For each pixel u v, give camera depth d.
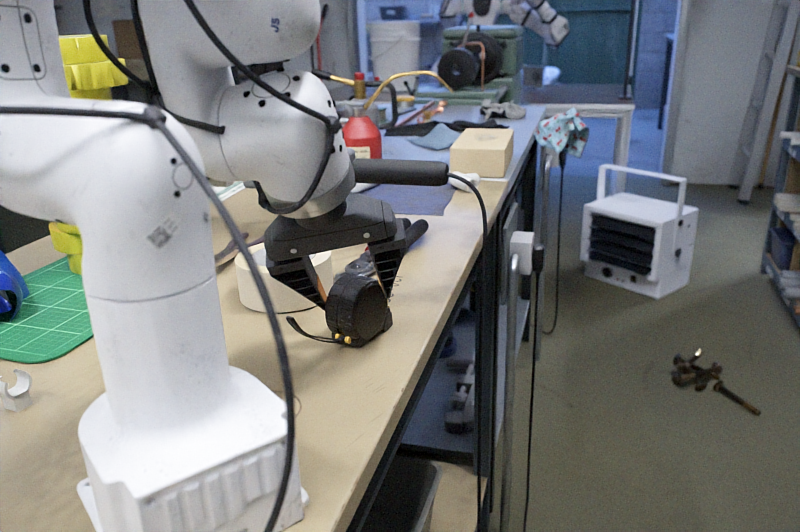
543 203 2.159
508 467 1.487
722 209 3.962
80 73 0.813
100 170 0.372
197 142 0.510
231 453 0.422
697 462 1.834
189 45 0.467
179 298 0.410
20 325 0.767
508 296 1.342
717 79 4.266
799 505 1.671
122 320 0.404
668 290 2.866
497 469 1.829
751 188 3.989
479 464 1.091
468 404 1.761
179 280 0.407
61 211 0.400
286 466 0.360
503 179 1.344
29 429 0.583
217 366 0.447
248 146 0.503
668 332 2.542
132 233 0.382
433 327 0.745
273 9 0.449
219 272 0.914
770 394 2.134
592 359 2.368
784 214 2.749
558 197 4.288
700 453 1.870
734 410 2.057
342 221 0.598
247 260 0.343
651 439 1.934
